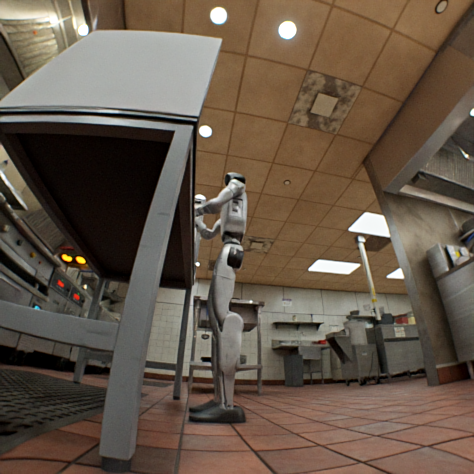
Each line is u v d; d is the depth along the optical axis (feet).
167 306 19.518
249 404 4.382
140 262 1.414
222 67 6.862
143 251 1.455
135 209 3.399
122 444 0.903
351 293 23.503
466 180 8.393
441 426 1.474
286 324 20.633
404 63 6.220
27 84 2.204
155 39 3.303
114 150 2.492
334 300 22.738
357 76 6.829
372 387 8.248
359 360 10.961
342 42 5.996
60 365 6.860
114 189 3.036
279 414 3.108
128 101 2.205
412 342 11.464
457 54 5.072
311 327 20.881
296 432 1.961
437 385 4.922
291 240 15.480
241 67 6.856
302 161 10.012
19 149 2.297
